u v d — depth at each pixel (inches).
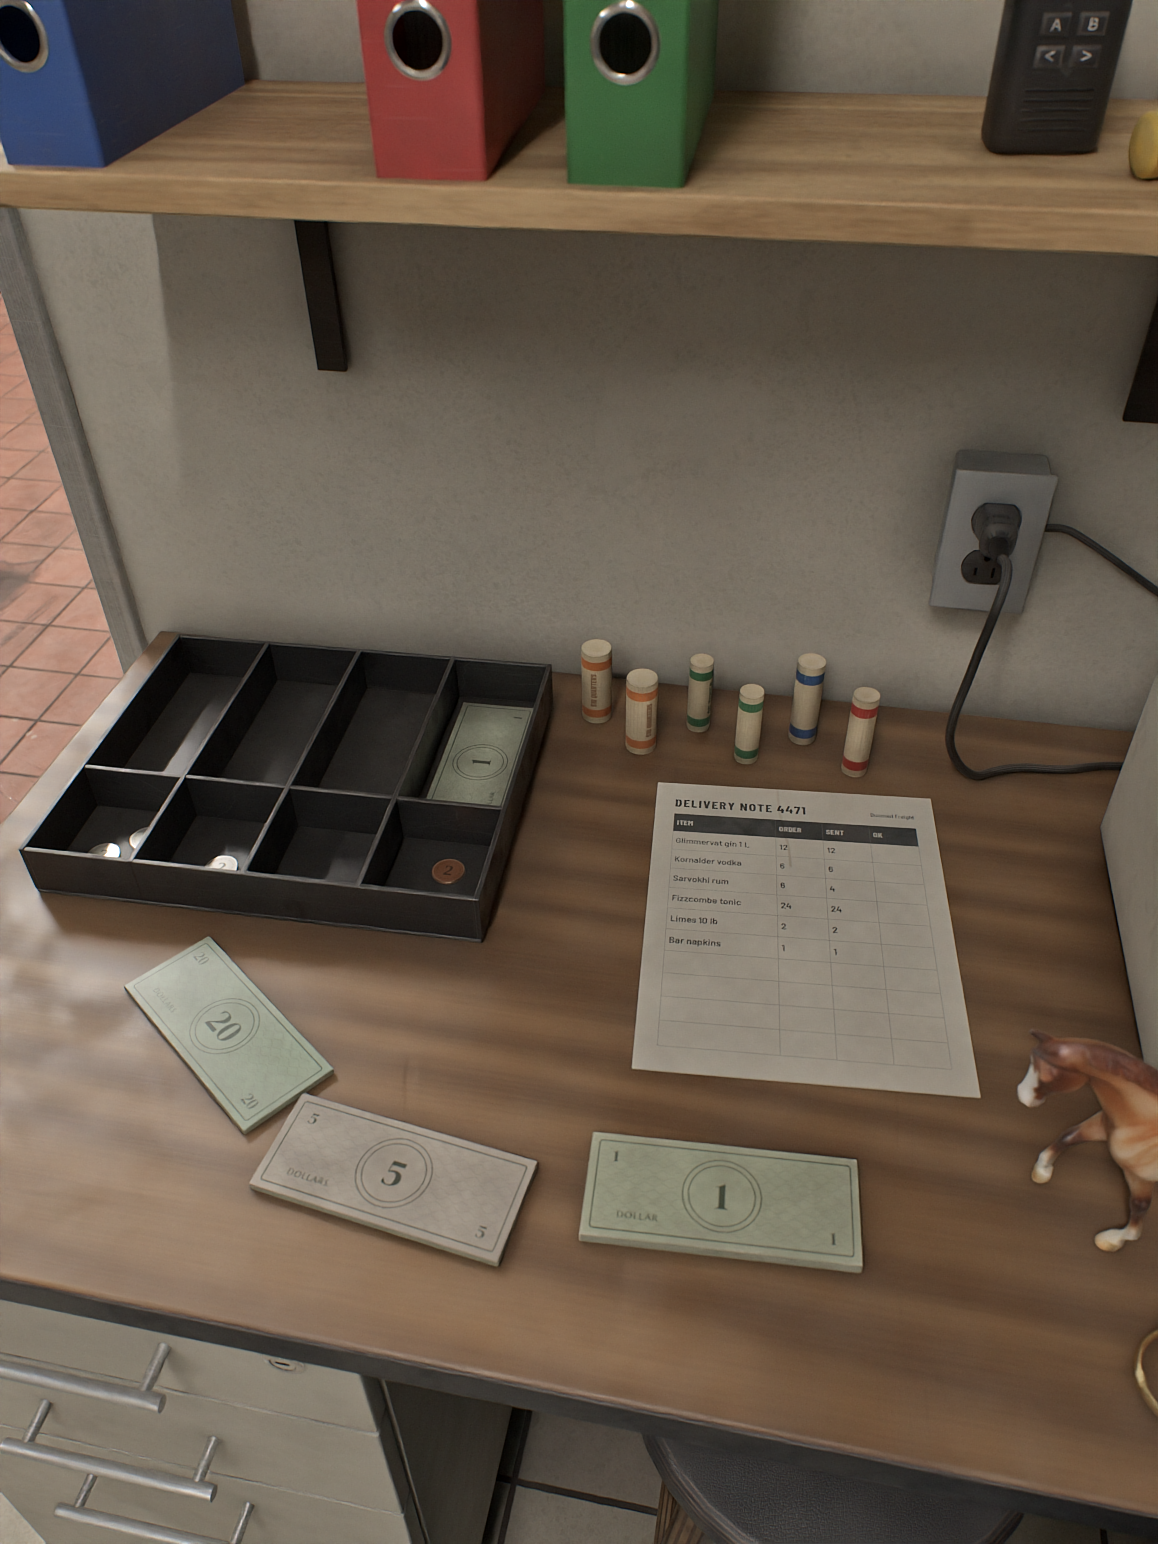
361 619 43.85
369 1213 26.96
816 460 36.43
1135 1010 30.17
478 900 32.16
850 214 22.87
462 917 32.69
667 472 37.67
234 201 25.08
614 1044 30.63
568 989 32.01
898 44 29.18
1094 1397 23.91
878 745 39.51
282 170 25.16
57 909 34.60
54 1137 28.88
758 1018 31.11
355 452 39.45
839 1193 27.00
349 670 40.26
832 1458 23.52
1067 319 32.43
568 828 36.77
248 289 36.56
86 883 34.47
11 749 87.52
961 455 34.98
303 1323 25.34
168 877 33.68
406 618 43.41
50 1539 43.70
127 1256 26.55
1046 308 32.36
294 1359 25.79
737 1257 26.16
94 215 36.03
